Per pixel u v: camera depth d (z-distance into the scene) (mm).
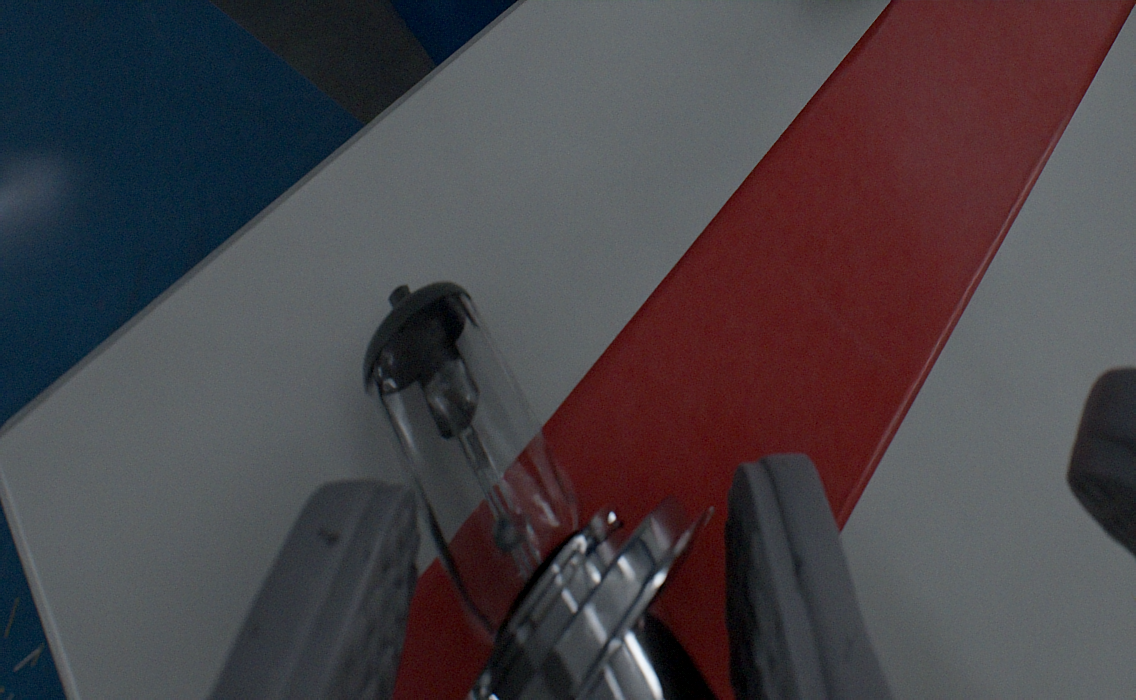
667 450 98
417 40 344
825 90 128
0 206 762
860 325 111
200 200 803
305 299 98
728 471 99
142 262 765
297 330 96
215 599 83
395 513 66
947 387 110
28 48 837
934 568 99
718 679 89
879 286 115
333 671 51
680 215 113
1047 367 114
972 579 99
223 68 871
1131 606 101
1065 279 122
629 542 67
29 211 765
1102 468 62
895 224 120
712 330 106
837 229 117
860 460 103
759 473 76
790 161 121
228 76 868
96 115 820
